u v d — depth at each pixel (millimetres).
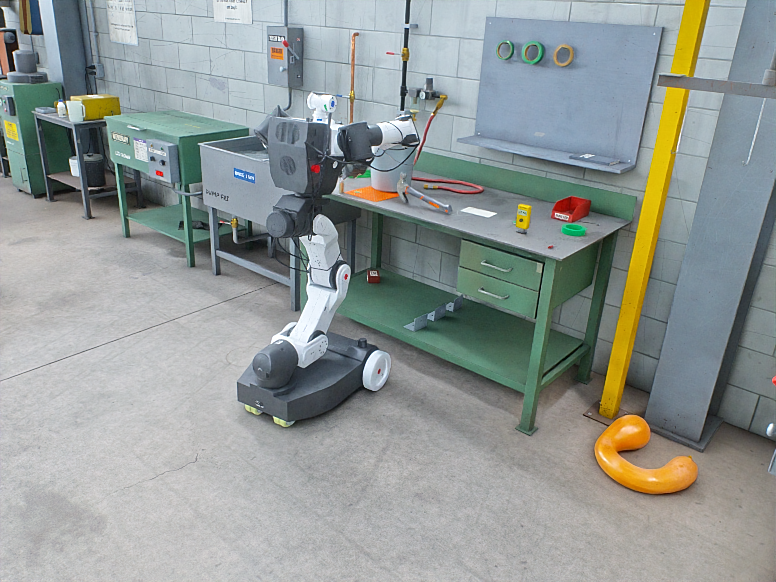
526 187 3430
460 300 3675
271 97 4586
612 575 2260
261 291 4306
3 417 2922
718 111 2798
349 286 3898
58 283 4271
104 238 5084
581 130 3190
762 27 2360
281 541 2331
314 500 2530
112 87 5911
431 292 3874
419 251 4101
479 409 3158
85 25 5887
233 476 2634
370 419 3040
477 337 3371
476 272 2943
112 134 4766
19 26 6752
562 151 3279
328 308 3121
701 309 2779
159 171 4365
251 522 2408
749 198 2542
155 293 4200
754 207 2539
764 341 2936
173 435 2860
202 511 2448
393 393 3252
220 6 4659
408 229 4109
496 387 3349
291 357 2917
